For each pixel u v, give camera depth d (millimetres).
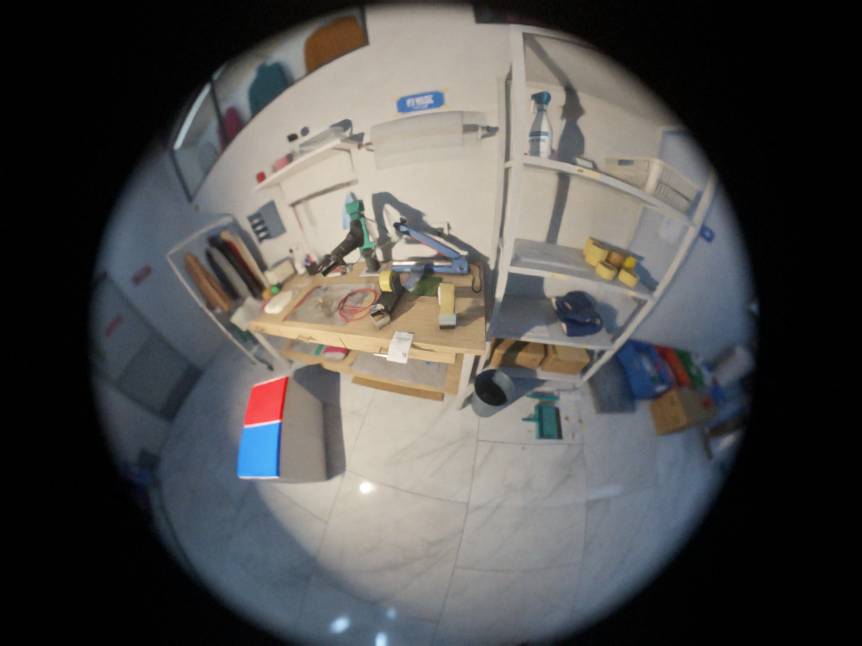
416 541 617
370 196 852
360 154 661
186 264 670
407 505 769
